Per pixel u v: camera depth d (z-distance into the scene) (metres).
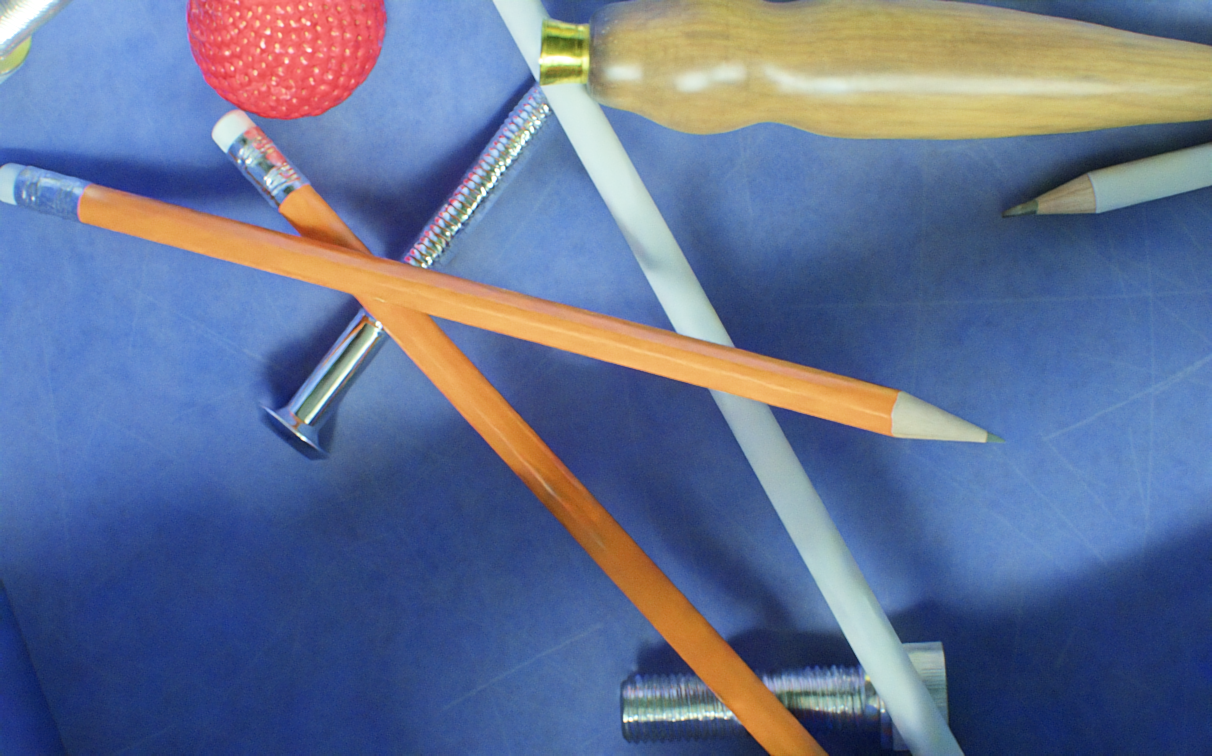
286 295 0.410
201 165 0.414
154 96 0.417
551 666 0.398
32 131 0.418
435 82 0.413
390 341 0.408
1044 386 0.398
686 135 0.408
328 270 0.385
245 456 0.407
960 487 0.397
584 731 0.396
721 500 0.400
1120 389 0.397
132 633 0.404
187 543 0.406
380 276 0.382
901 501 0.397
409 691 0.399
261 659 0.402
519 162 0.403
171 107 0.416
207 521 0.406
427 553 0.402
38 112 0.418
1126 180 0.394
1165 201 0.401
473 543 0.402
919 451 0.398
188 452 0.408
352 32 0.393
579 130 0.394
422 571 0.402
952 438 0.349
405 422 0.406
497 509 0.402
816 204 0.405
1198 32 0.404
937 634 0.394
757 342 0.403
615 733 0.396
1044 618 0.393
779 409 0.401
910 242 0.403
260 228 0.392
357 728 0.399
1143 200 0.396
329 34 0.389
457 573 0.401
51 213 0.408
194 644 0.403
